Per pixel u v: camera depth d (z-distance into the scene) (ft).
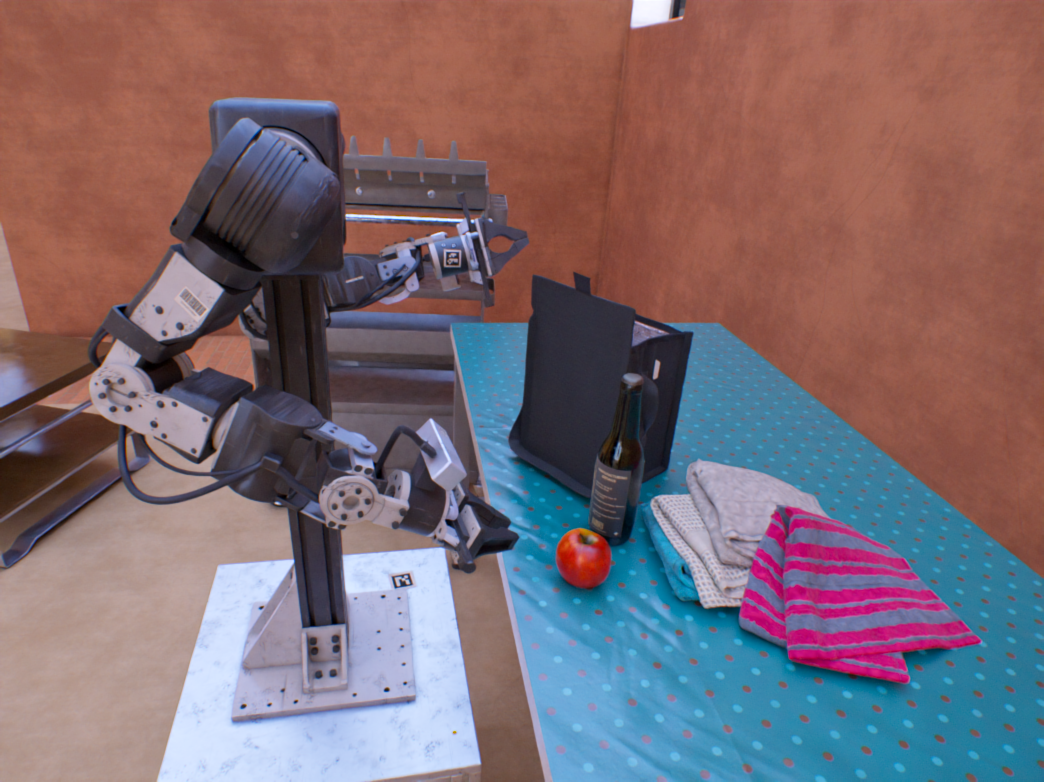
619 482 2.634
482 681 4.997
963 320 4.143
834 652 2.227
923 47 4.380
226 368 9.890
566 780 1.830
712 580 2.481
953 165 4.179
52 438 6.790
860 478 3.413
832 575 2.462
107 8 8.793
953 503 4.249
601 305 2.819
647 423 2.998
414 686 3.049
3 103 9.067
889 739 1.997
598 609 2.450
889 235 4.769
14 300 12.122
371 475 2.013
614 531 2.741
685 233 8.227
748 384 4.451
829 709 2.091
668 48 8.572
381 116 9.995
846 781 1.864
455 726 2.907
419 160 5.129
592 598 2.502
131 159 9.673
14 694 4.602
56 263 10.131
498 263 3.240
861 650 2.242
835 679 2.203
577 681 2.145
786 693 2.141
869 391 5.024
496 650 5.282
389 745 2.802
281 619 2.985
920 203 4.466
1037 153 3.600
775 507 2.704
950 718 2.076
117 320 1.835
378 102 9.901
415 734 2.858
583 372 3.002
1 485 5.987
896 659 2.225
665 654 2.269
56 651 4.976
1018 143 3.714
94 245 10.112
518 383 4.250
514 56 9.926
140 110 9.410
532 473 3.282
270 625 2.988
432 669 3.185
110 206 9.907
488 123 10.294
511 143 10.485
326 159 2.086
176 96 9.411
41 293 10.288
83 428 7.014
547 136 10.527
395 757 2.753
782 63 6.036
